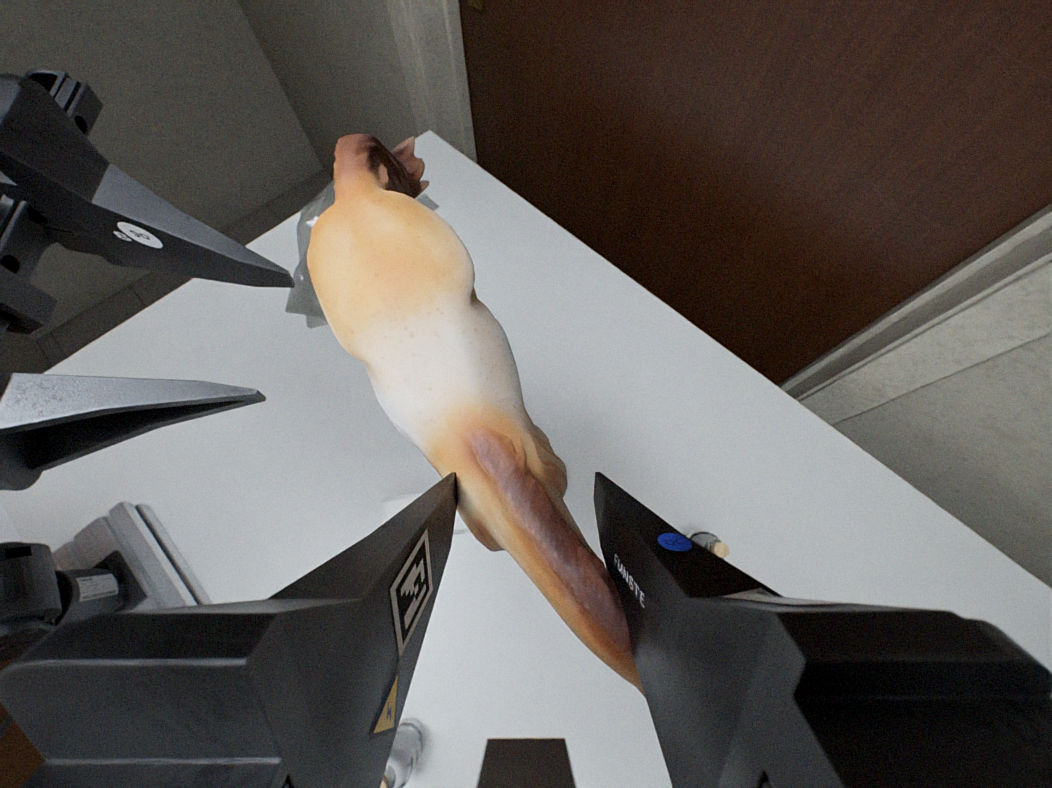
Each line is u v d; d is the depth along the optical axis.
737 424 0.562
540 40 0.691
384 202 0.123
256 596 0.476
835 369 0.613
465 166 0.744
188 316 0.618
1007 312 0.387
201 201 1.546
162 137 1.342
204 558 0.491
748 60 0.499
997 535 0.570
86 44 1.102
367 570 0.075
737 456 0.545
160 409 0.141
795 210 0.575
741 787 0.055
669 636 0.075
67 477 0.526
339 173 0.126
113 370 0.583
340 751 0.063
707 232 0.705
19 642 0.340
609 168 0.767
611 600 0.098
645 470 0.536
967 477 0.544
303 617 0.053
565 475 0.146
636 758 0.423
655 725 0.084
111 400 0.118
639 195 0.758
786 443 0.552
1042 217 0.387
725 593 0.068
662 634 0.078
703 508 0.519
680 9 0.515
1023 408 0.442
